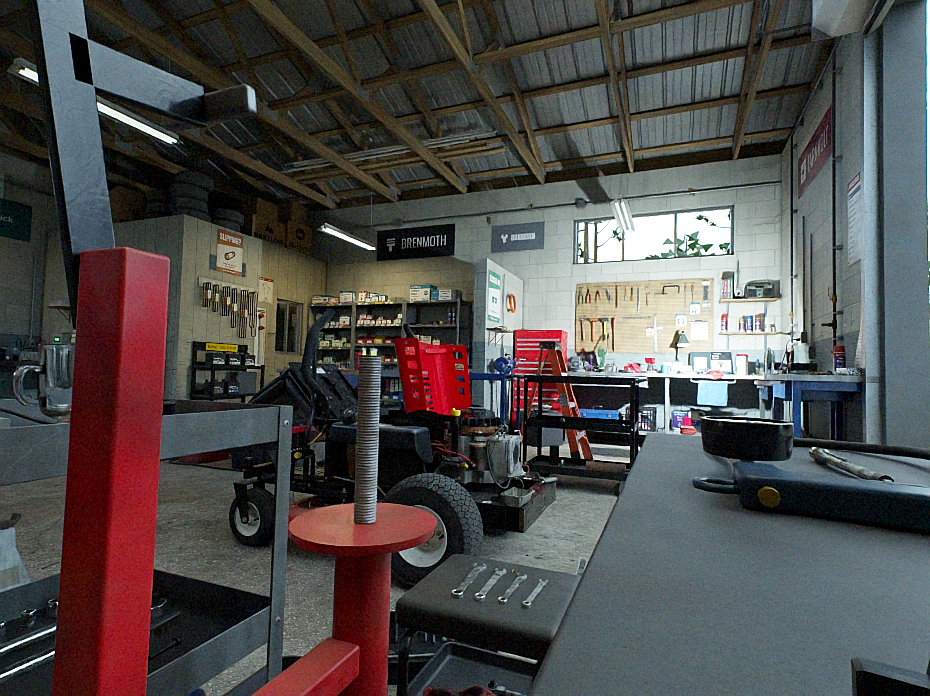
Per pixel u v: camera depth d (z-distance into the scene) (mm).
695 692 136
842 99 3971
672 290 6554
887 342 3113
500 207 7547
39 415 881
